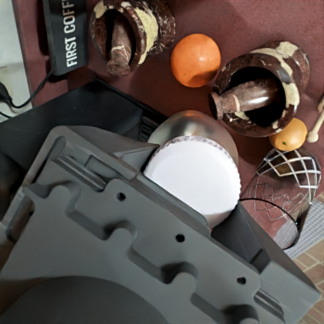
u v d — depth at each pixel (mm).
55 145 89
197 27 416
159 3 421
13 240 96
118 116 525
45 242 73
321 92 364
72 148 86
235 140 488
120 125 511
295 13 334
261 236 110
